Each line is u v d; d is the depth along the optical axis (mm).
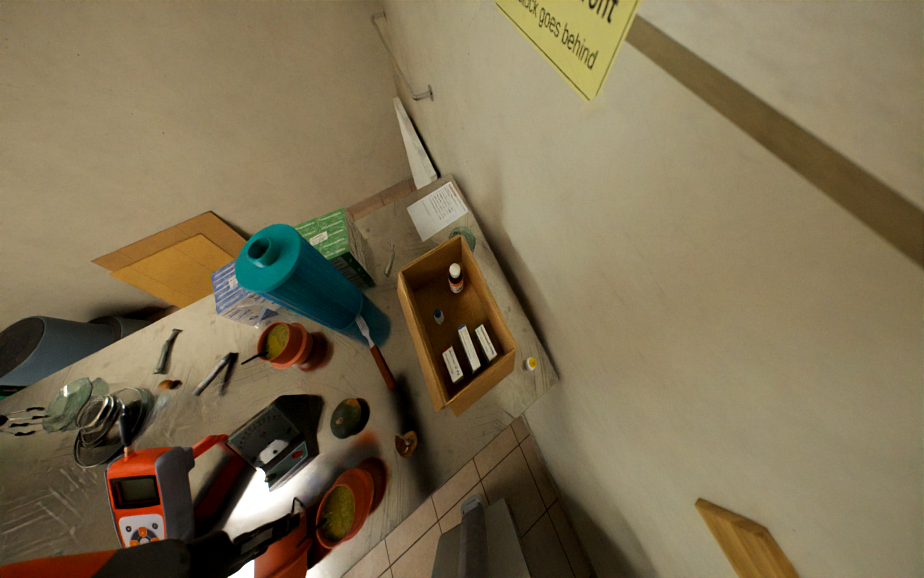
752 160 162
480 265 702
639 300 293
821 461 184
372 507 476
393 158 1729
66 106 835
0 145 815
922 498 146
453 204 790
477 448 520
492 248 768
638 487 451
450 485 1207
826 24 121
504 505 905
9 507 462
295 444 496
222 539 314
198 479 487
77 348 1135
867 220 130
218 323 615
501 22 347
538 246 481
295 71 1107
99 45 791
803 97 135
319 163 1458
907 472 147
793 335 174
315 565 441
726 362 224
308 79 1154
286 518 374
